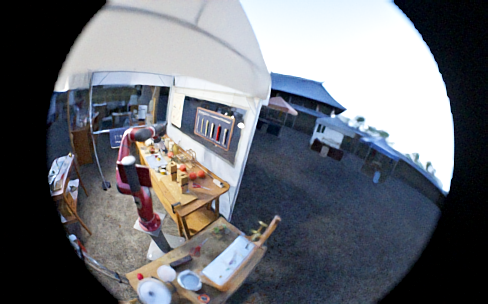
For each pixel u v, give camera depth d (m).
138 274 0.219
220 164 1.379
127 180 0.512
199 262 0.527
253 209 2.012
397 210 2.039
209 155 1.458
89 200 0.637
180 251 0.551
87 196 0.646
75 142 0.701
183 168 1.226
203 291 0.332
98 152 1.571
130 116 2.628
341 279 0.669
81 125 0.817
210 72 0.445
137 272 0.238
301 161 4.834
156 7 0.126
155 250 0.794
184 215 0.772
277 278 0.865
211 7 0.260
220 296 0.327
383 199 2.843
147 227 0.588
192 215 1.256
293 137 9.570
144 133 0.687
